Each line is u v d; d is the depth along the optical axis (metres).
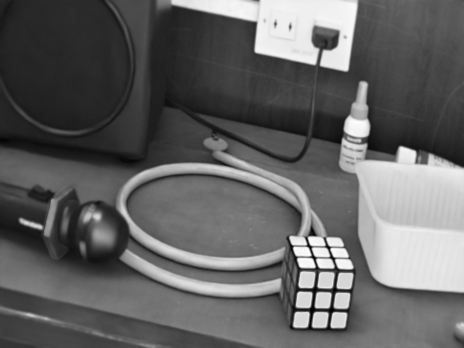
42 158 1.158
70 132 1.148
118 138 1.151
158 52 1.158
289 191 1.152
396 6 1.277
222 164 1.212
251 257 1.017
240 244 1.059
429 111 1.319
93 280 0.963
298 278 0.919
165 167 1.158
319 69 1.201
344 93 1.329
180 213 1.096
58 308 0.916
